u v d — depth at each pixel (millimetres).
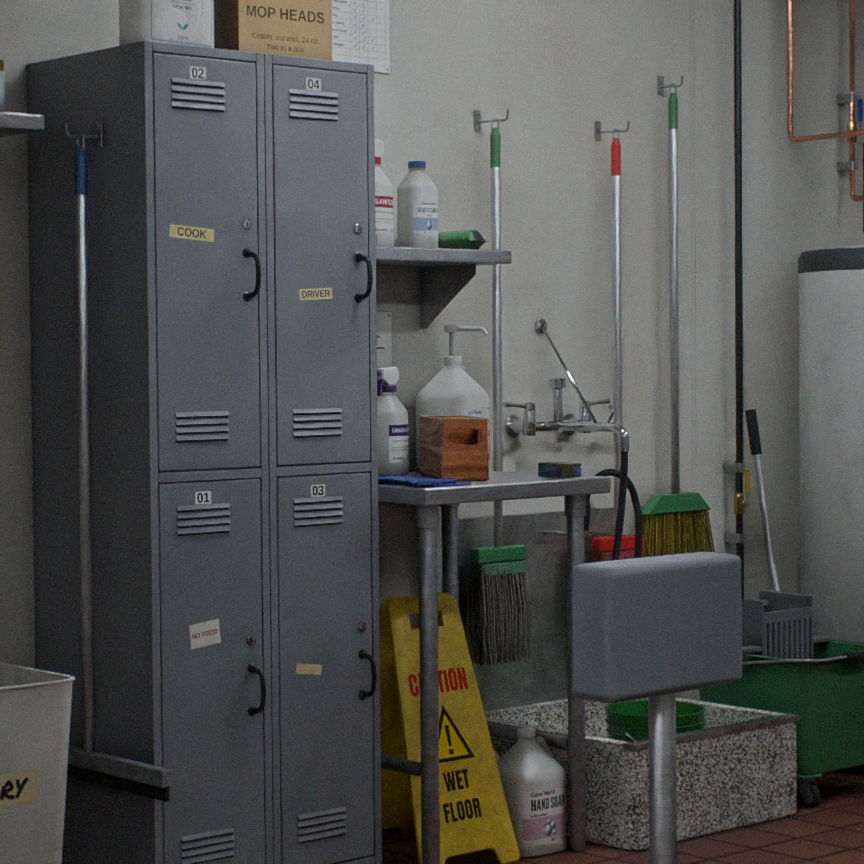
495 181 5515
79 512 4587
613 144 5803
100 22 4821
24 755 4089
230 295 4511
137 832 4457
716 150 6184
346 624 4732
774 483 6379
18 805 4087
